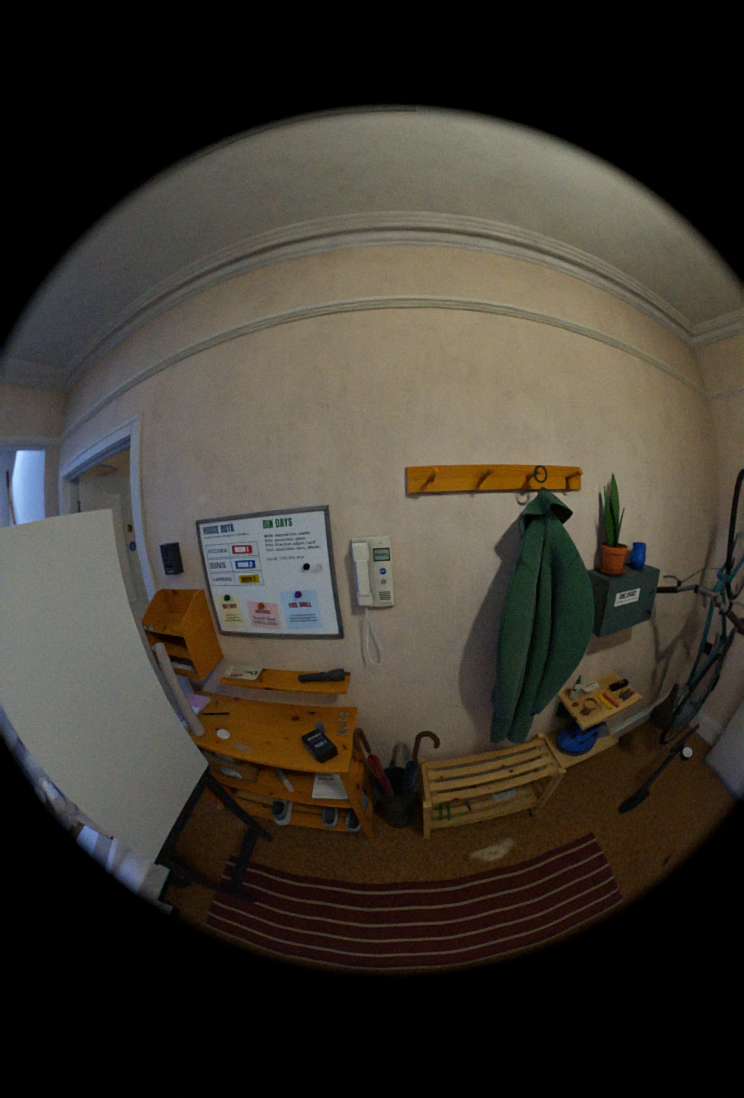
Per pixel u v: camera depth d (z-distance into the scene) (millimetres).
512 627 675
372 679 909
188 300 624
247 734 729
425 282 663
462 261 636
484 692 930
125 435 716
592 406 742
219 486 784
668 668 989
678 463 770
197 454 762
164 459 759
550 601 726
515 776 971
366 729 958
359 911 305
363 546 766
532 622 748
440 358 723
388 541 800
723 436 646
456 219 478
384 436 768
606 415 747
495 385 739
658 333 636
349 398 746
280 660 895
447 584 848
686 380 663
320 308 664
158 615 786
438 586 849
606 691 840
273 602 841
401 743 978
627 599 721
